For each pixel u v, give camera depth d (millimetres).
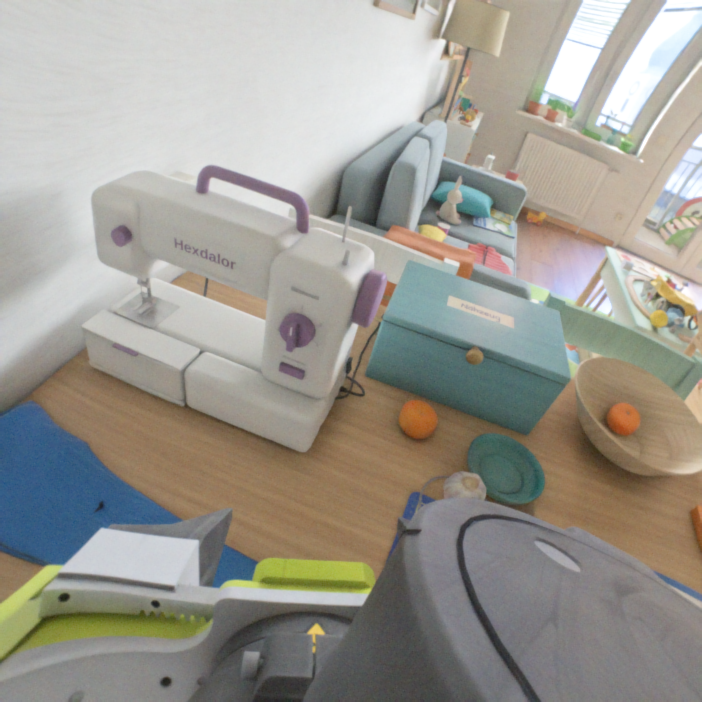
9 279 476
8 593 399
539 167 3792
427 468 638
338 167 1604
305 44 956
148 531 154
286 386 573
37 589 124
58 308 573
